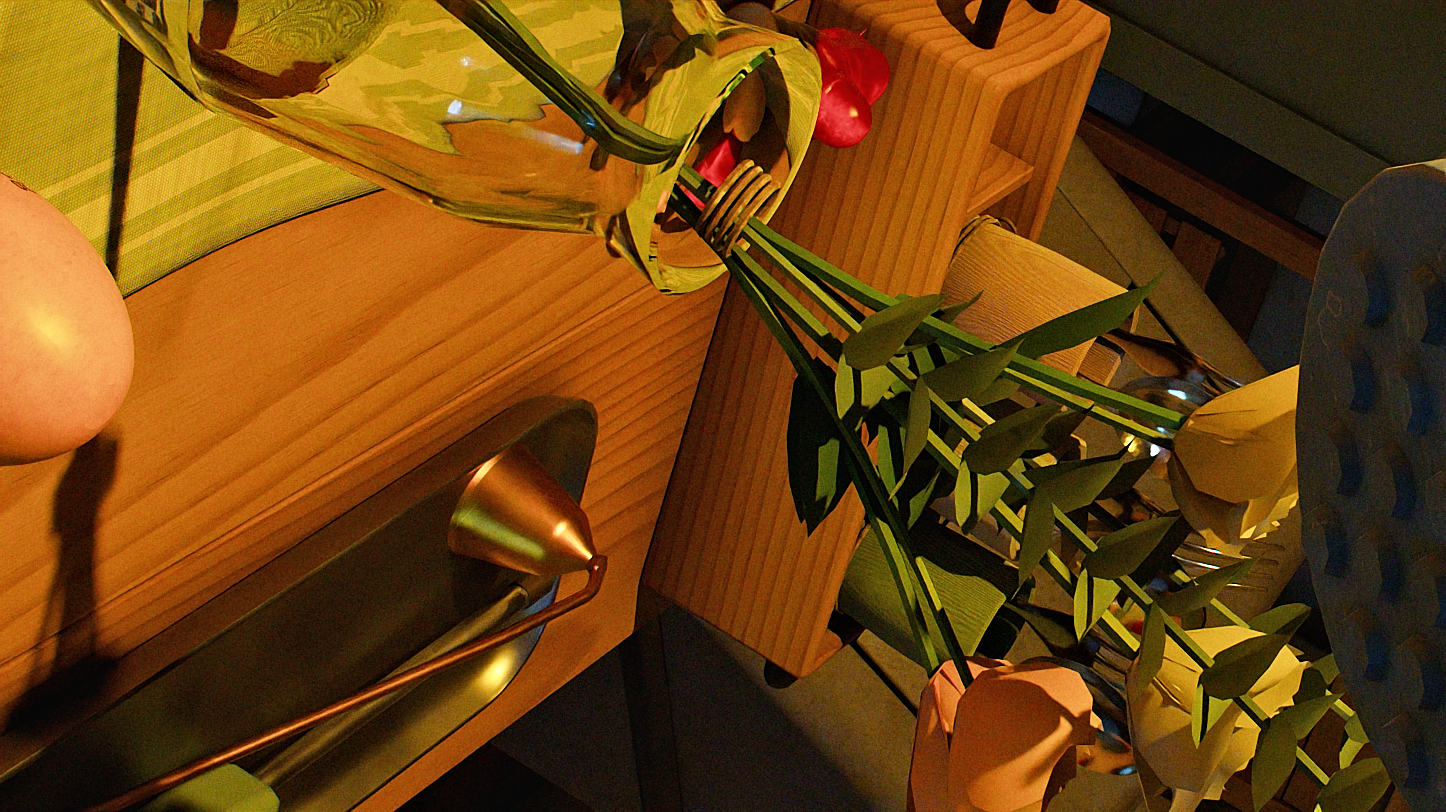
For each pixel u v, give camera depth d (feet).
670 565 3.990
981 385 2.324
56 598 2.828
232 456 2.973
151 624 2.997
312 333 2.989
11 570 2.742
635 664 5.512
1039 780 2.201
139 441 2.818
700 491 3.928
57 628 2.854
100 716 2.886
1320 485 0.440
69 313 2.210
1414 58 10.108
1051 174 3.861
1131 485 2.505
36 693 2.878
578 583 3.854
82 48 2.459
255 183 2.764
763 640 3.969
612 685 5.712
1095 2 10.508
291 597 3.186
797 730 5.392
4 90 2.401
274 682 3.246
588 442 3.547
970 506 2.273
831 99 3.393
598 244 3.436
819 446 2.359
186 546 2.981
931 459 2.395
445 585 3.490
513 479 3.428
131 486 2.843
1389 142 10.248
